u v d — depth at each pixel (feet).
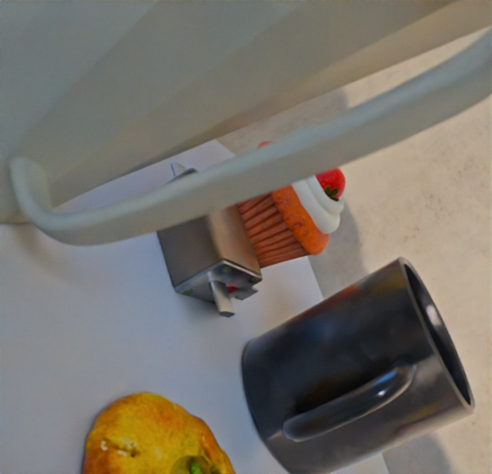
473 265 3.639
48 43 0.512
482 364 3.480
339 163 0.414
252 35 0.488
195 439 0.727
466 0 0.479
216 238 0.969
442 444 3.474
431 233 3.805
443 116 0.382
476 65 0.358
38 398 0.618
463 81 0.363
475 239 3.670
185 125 0.580
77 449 0.633
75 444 0.634
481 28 0.539
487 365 3.466
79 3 0.489
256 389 1.018
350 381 0.948
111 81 0.525
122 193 0.980
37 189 0.576
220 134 0.644
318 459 0.999
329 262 4.074
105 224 0.483
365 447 0.983
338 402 0.840
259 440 1.002
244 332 1.150
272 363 1.023
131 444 0.628
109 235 0.496
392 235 3.919
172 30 0.489
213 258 0.959
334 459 1.000
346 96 4.311
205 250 0.969
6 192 0.628
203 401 0.905
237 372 1.048
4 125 0.564
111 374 0.744
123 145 0.590
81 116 0.553
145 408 0.679
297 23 0.483
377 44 0.515
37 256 0.722
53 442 0.607
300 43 0.502
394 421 0.947
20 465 0.556
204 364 0.960
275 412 0.993
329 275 4.052
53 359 0.665
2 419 0.563
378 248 3.941
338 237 4.087
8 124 0.562
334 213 1.277
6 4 0.511
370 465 1.432
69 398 0.659
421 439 3.535
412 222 3.878
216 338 1.038
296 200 1.212
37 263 0.716
